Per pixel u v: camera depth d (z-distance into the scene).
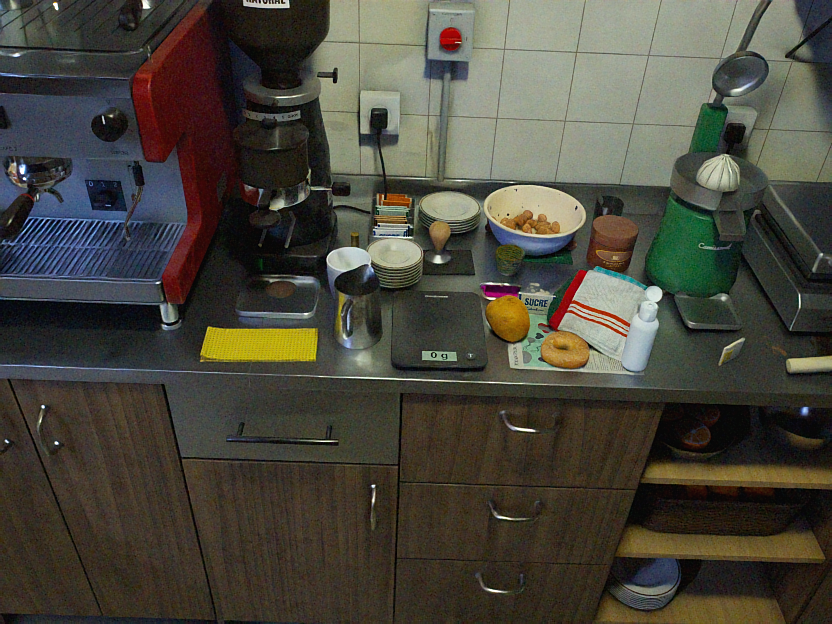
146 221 1.406
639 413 1.347
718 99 1.427
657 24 1.516
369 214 1.726
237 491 1.492
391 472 1.452
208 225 1.428
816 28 1.518
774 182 1.569
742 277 1.579
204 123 1.375
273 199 1.311
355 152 1.695
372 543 1.591
